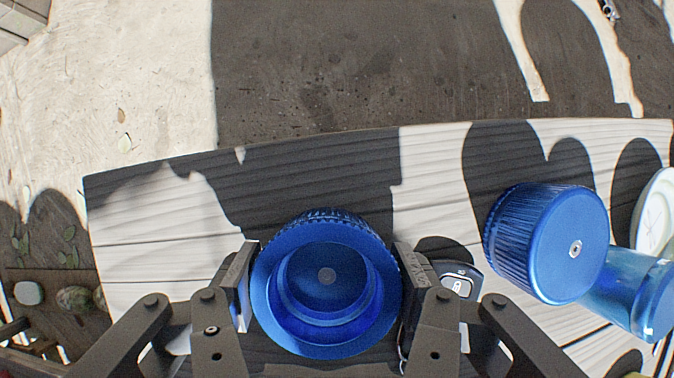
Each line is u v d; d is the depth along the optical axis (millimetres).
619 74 746
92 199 136
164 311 71
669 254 137
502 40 726
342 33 712
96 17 671
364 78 723
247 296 99
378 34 715
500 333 69
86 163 708
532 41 728
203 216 139
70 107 691
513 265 115
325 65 717
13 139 684
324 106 725
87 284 725
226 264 108
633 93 753
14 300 717
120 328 60
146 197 137
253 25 702
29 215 708
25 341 742
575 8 723
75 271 721
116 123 705
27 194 697
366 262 116
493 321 73
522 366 58
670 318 80
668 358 167
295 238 98
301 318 116
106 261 139
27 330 738
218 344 57
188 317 76
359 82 723
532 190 121
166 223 138
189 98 710
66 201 713
